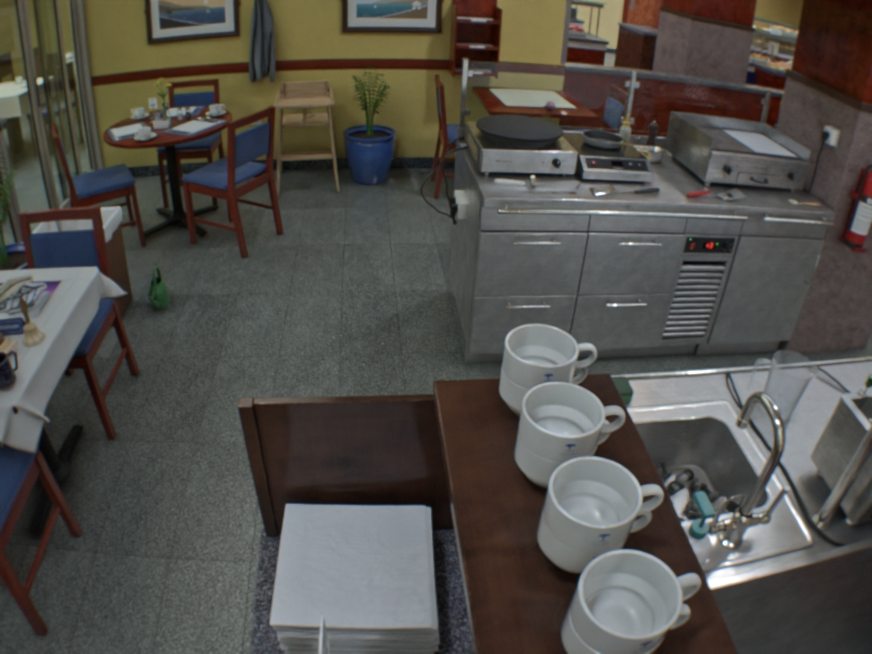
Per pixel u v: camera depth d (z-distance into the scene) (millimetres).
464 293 2993
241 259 3834
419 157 5260
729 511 1258
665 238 2647
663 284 2780
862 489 1028
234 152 3497
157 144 3498
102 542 1999
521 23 4698
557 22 4710
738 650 1128
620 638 401
